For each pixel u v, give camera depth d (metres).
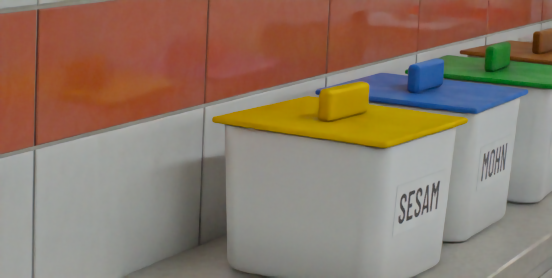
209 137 1.320
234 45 1.341
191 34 1.270
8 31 1.039
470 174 1.353
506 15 2.034
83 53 1.127
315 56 1.498
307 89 1.489
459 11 1.862
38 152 1.090
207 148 1.319
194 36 1.275
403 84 1.452
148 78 1.216
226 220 1.367
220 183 1.349
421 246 1.243
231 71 1.342
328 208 1.183
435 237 1.265
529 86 1.512
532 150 1.526
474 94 1.409
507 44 1.613
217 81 1.321
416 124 1.229
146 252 1.246
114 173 1.187
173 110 1.259
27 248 1.091
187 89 1.275
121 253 1.210
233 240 1.235
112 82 1.168
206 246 1.318
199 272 1.234
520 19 2.093
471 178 1.355
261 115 1.237
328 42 1.523
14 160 1.064
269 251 1.218
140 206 1.228
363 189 1.164
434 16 1.785
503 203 1.456
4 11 1.036
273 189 1.206
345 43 1.559
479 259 1.315
